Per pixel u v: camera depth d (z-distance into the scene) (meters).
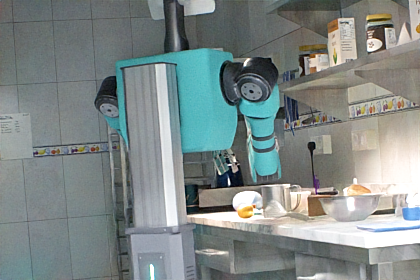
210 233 3.548
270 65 2.470
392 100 3.534
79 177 6.026
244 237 3.122
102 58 6.039
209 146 2.465
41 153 5.949
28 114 5.910
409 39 2.990
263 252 3.395
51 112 5.957
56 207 5.990
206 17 5.962
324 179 4.277
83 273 6.057
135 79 2.388
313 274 2.552
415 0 2.844
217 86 2.455
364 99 3.780
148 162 2.392
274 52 4.685
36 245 5.961
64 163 5.994
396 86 3.209
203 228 3.645
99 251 6.082
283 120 4.737
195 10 2.602
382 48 3.140
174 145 2.395
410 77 3.223
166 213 2.383
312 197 3.012
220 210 4.089
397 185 3.490
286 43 4.589
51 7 5.929
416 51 2.703
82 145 6.024
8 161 5.889
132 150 2.409
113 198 5.889
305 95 3.887
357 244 2.196
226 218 3.373
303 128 4.480
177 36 2.525
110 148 5.872
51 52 5.941
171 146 2.381
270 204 3.133
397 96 3.490
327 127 4.184
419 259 2.291
